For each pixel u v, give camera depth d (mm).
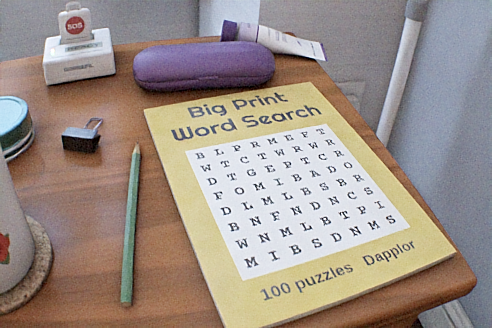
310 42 588
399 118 939
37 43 1228
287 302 281
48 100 456
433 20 765
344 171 385
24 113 381
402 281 304
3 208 238
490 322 685
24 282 273
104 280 290
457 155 762
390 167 403
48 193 349
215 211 340
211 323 272
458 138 753
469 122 717
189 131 415
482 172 698
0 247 242
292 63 547
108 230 325
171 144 399
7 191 243
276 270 301
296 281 294
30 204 337
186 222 329
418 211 352
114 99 462
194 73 458
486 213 696
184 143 401
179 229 331
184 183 362
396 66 652
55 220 327
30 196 344
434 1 749
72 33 487
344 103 483
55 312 265
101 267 298
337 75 874
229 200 350
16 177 360
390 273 302
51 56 465
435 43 774
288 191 362
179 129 417
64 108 445
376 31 827
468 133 724
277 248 316
